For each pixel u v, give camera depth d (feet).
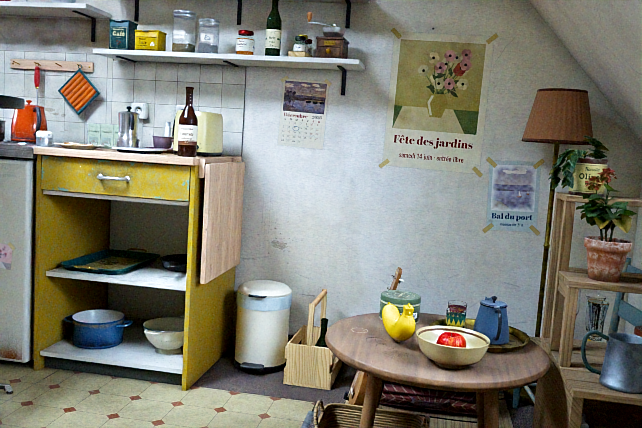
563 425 5.352
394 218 9.243
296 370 8.420
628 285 5.539
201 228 8.098
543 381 6.335
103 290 9.931
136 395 7.791
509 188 8.913
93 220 9.464
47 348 8.512
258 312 8.708
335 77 9.207
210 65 9.494
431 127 9.026
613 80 7.811
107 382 8.134
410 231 9.219
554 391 5.801
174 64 9.592
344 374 8.964
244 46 8.725
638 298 8.346
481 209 9.013
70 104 9.783
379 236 9.306
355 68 8.882
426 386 4.907
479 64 8.832
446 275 9.185
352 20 9.090
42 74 9.989
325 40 8.597
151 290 9.947
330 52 8.586
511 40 8.734
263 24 9.323
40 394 7.642
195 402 7.697
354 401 7.038
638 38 6.264
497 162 8.910
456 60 8.882
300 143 9.380
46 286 8.419
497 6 8.726
